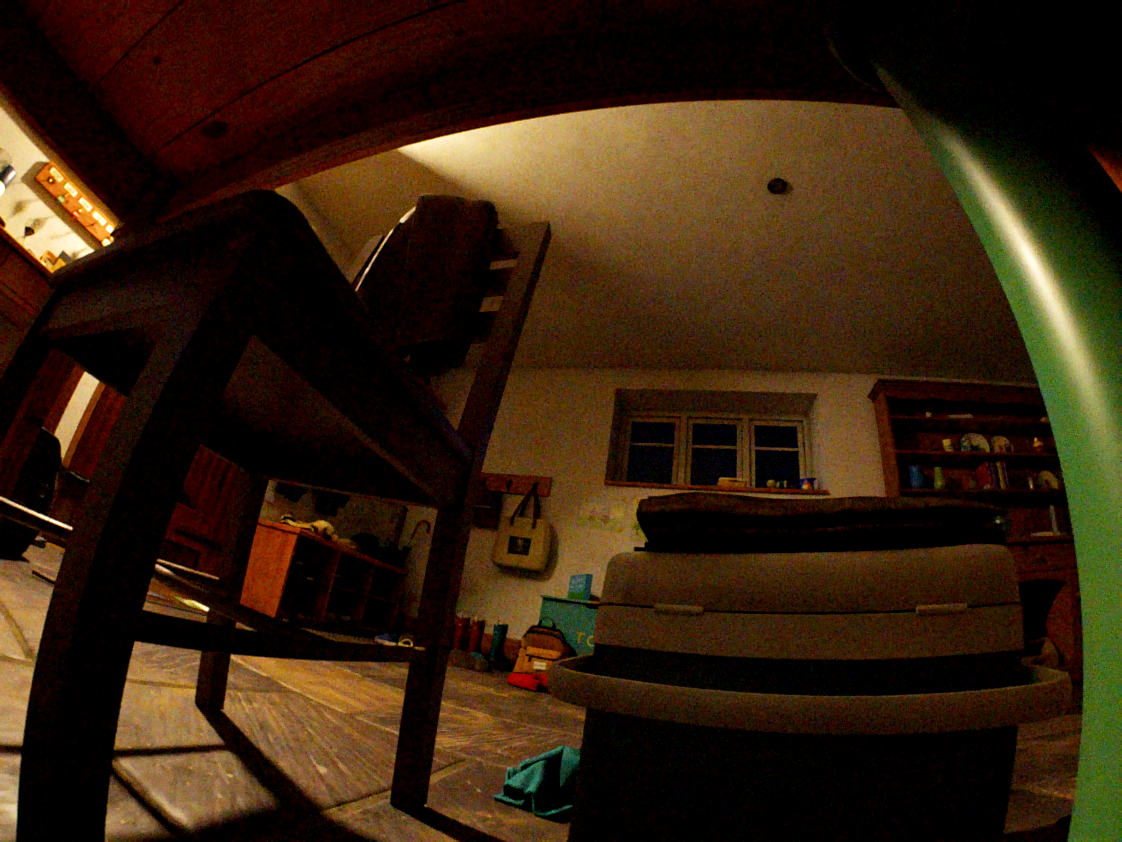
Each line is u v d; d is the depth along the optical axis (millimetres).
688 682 320
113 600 142
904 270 2102
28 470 746
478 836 392
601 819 291
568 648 2263
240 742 448
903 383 2643
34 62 263
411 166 2130
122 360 412
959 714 180
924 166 1544
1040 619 1751
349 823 347
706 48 296
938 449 2456
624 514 3003
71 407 1201
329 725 660
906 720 195
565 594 2847
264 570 1959
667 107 1671
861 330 2615
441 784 533
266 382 441
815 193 1868
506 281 766
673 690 270
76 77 331
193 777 307
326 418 504
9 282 756
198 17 306
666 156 1892
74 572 134
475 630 2540
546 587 2897
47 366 375
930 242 1886
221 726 472
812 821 228
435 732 479
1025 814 303
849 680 266
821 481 2862
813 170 1763
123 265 276
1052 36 68
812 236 2096
